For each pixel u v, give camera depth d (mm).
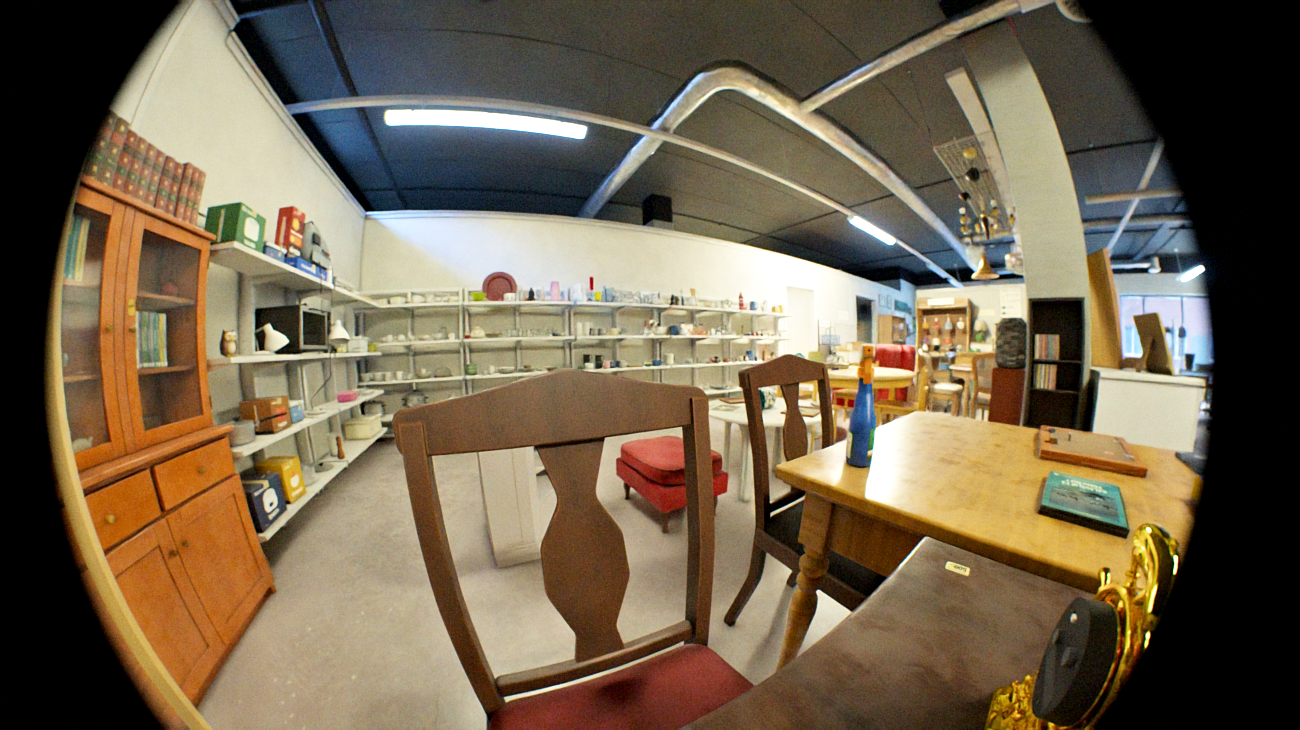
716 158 3708
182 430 515
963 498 321
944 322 4923
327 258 1634
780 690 151
